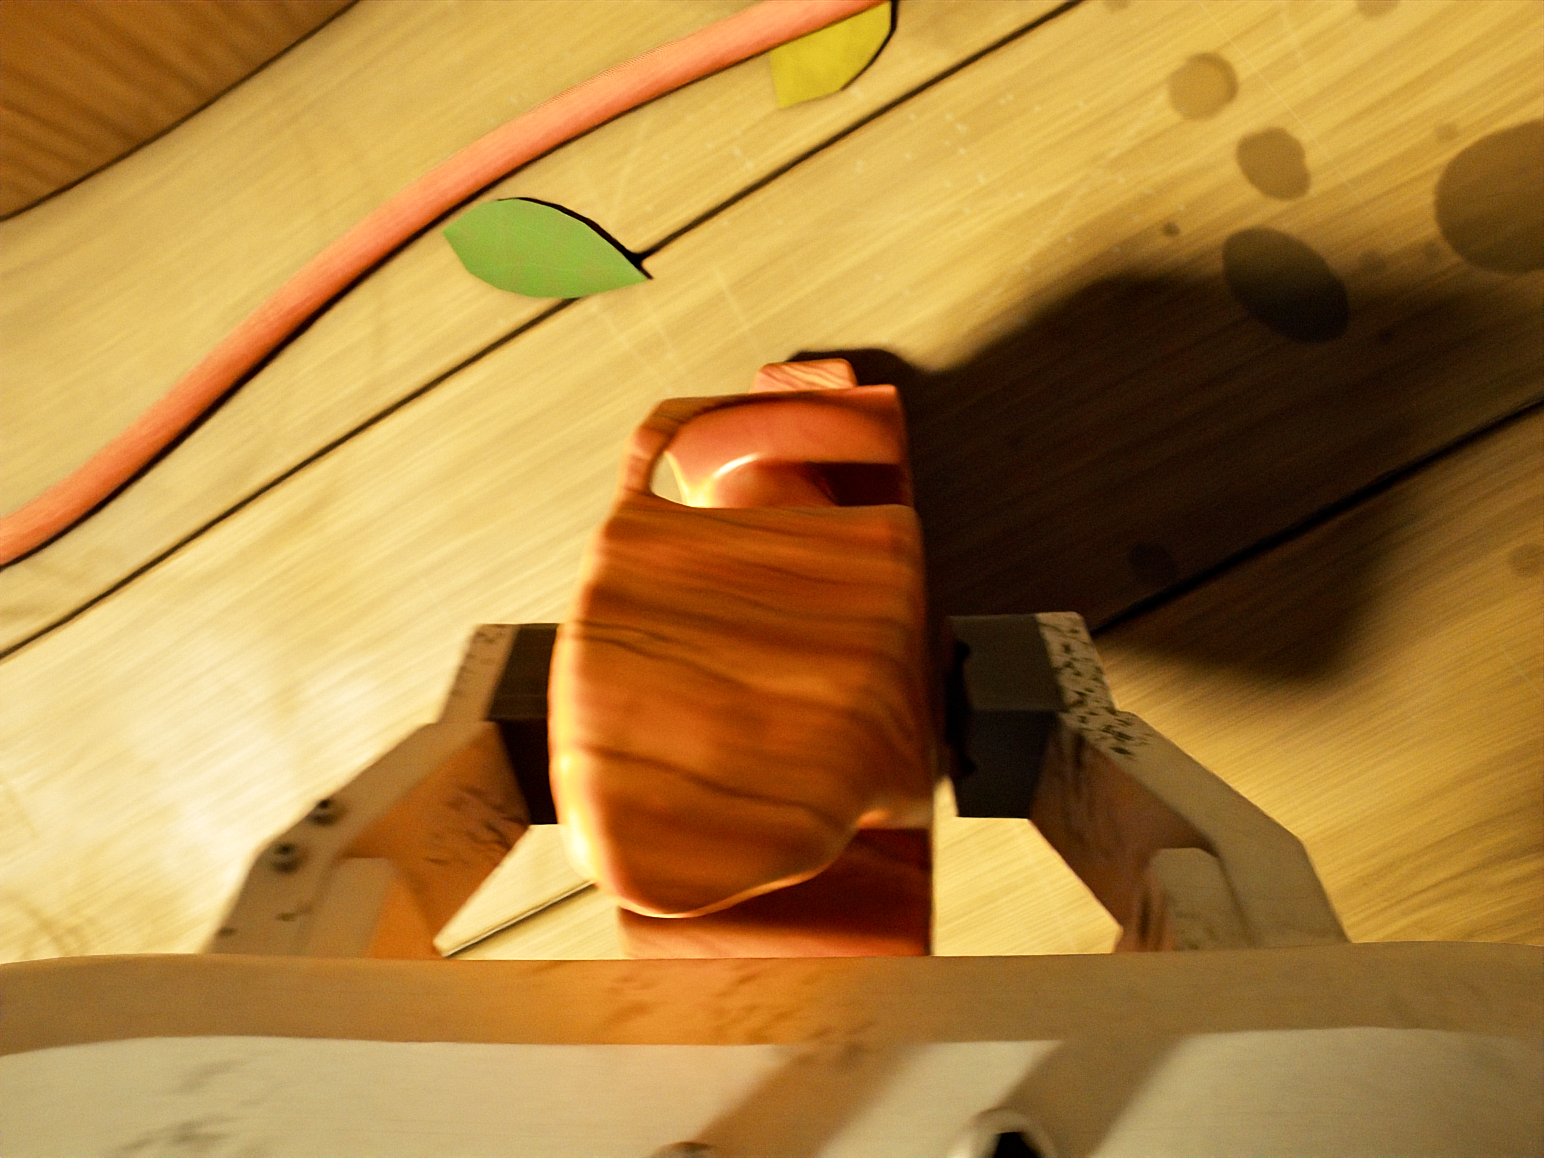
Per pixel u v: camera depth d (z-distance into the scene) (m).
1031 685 0.092
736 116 0.198
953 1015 0.057
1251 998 0.057
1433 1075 0.053
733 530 0.092
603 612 0.081
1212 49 0.187
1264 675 0.201
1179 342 0.195
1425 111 0.185
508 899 0.224
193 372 0.208
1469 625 0.196
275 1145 0.052
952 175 0.195
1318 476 0.195
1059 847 0.096
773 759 0.063
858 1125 0.052
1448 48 0.184
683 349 0.205
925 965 0.061
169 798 0.231
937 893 0.214
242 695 0.225
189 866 0.232
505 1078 0.054
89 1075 0.055
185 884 0.233
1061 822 0.094
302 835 0.078
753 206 0.200
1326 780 0.203
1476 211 0.186
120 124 0.203
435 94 0.204
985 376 0.199
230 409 0.217
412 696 0.221
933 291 0.199
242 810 0.229
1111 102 0.191
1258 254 0.191
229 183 0.211
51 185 0.211
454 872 0.092
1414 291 0.189
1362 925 0.206
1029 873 0.212
